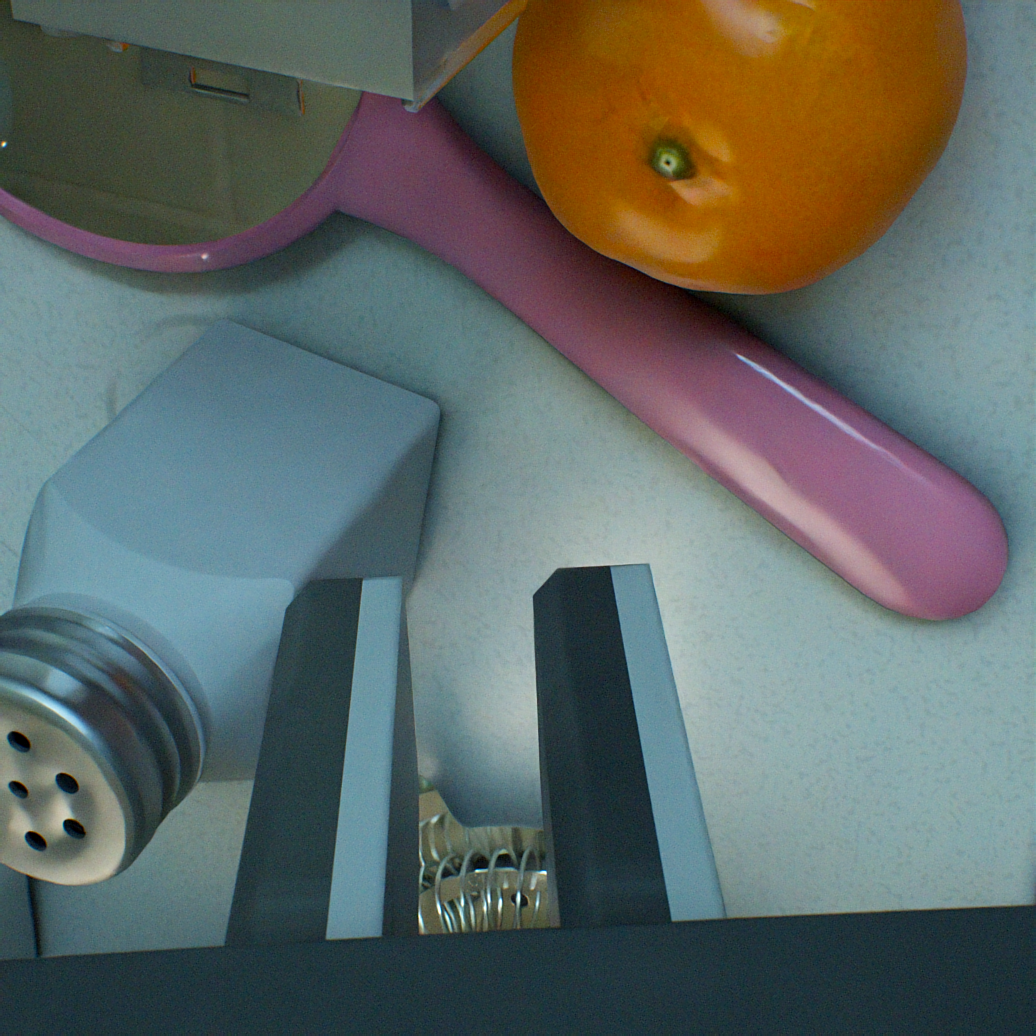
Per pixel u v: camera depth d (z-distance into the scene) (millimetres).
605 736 129
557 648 142
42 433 398
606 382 325
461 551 372
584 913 112
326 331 356
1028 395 309
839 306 314
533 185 323
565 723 132
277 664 144
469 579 375
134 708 297
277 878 115
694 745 376
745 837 384
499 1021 87
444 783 409
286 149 325
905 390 317
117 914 477
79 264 370
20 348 388
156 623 306
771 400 315
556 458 352
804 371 316
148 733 298
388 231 329
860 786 366
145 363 377
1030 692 340
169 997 89
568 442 349
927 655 344
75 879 308
